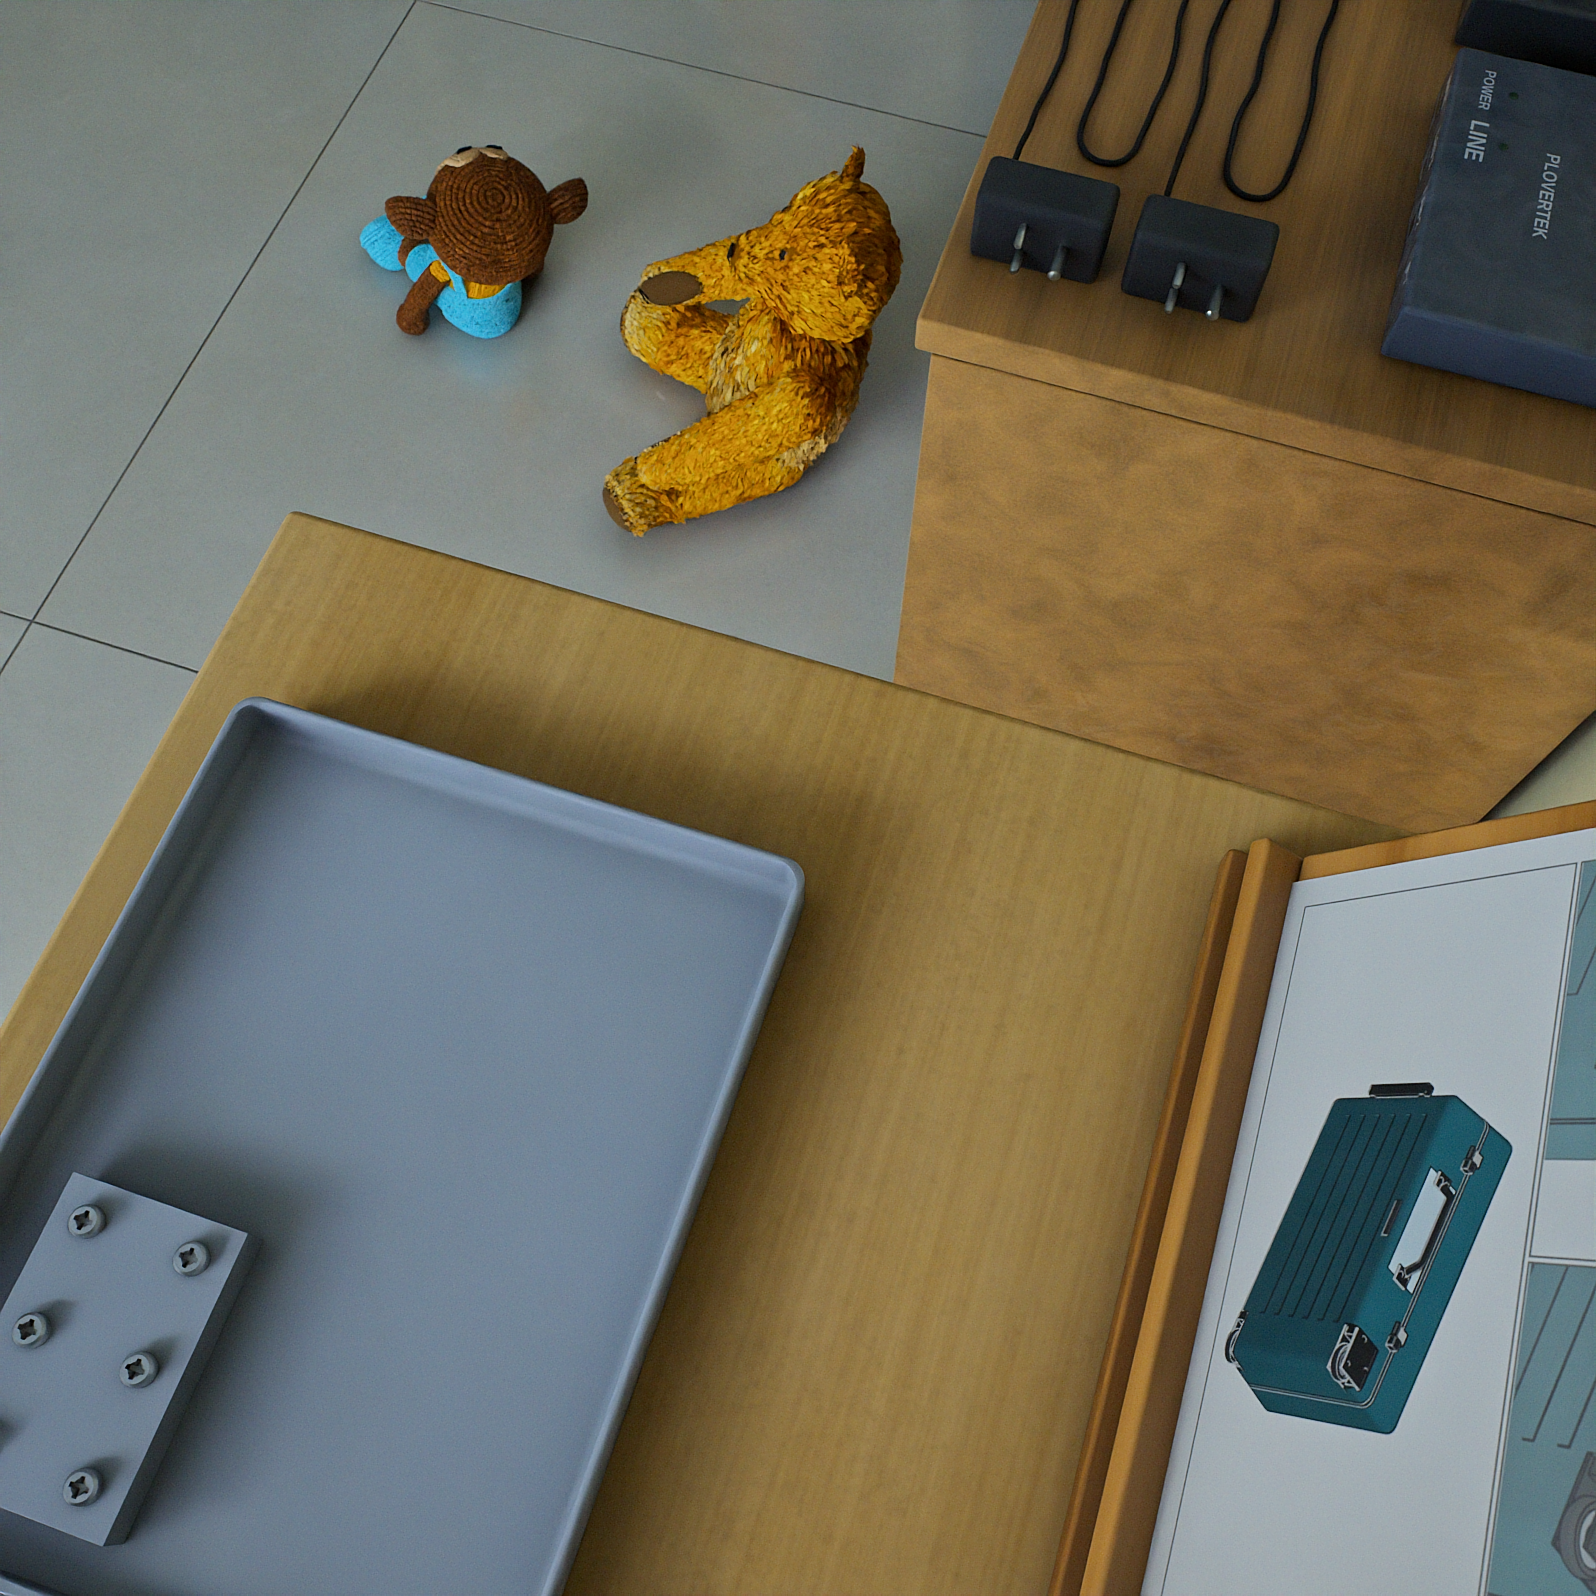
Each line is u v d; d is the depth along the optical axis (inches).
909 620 43.93
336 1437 16.40
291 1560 15.92
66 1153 17.61
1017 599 41.17
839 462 57.41
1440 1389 13.60
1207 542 36.38
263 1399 16.55
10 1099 17.98
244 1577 15.86
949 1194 17.59
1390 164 34.62
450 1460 16.32
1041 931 18.88
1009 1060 18.23
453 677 20.28
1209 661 40.89
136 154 63.53
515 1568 15.90
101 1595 15.78
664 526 56.22
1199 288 32.12
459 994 18.40
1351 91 35.54
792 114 64.63
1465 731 40.00
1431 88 35.59
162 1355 16.23
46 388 58.63
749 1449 16.48
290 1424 16.45
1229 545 36.22
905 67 65.78
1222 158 34.67
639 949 18.64
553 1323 16.88
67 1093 17.80
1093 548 38.04
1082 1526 15.77
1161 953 18.78
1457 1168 14.54
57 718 52.90
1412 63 35.92
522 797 19.13
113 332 59.74
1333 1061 16.44
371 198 62.61
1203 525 35.86
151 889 18.33
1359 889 17.34
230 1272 16.59
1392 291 33.12
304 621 20.62
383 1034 18.20
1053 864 19.25
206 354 59.33
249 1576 15.86
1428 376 32.20
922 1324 17.01
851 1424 16.59
